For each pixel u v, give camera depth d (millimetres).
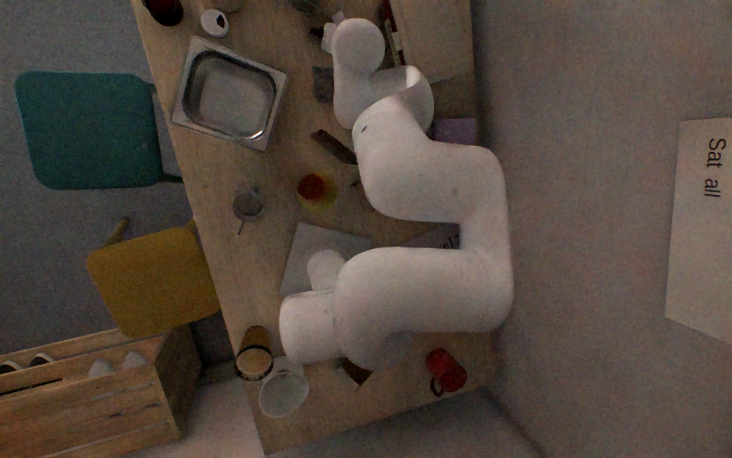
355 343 326
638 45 523
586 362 761
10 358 1379
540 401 954
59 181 960
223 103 760
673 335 567
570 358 806
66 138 942
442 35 750
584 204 677
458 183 345
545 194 770
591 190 656
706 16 440
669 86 496
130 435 1189
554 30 658
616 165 597
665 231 544
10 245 1354
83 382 1111
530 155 788
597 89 601
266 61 763
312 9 752
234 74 747
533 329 915
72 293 1444
